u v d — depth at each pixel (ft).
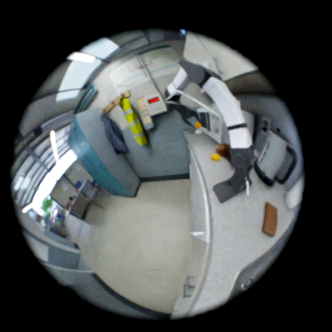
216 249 0.230
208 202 0.634
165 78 0.983
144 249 2.165
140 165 4.408
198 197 1.215
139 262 1.604
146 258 1.772
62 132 4.281
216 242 0.279
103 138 2.629
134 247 2.292
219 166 0.813
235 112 0.178
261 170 0.278
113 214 4.138
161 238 2.465
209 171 0.830
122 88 1.298
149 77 0.977
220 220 0.401
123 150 3.175
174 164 3.893
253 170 0.446
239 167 0.339
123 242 2.549
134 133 2.653
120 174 3.710
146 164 4.264
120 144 2.970
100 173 3.343
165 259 1.615
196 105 1.606
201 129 1.979
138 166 4.501
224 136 0.946
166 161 3.851
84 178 5.704
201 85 0.220
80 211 4.345
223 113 0.288
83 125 1.484
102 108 1.916
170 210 3.403
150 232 2.812
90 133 1.918
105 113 1.997
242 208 0.330
